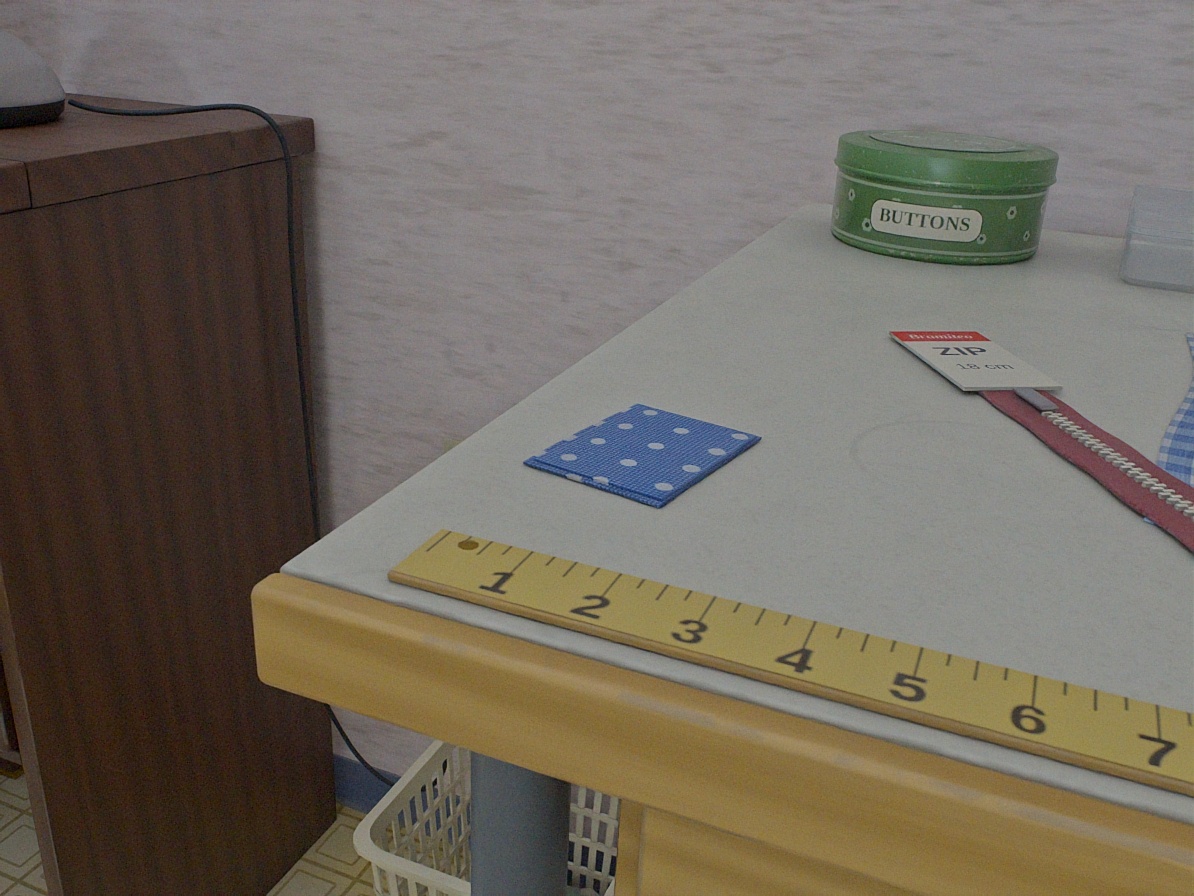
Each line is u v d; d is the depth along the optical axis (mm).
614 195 898
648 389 428
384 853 839
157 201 825
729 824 246
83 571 827
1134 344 512
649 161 877
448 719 269
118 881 928
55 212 742
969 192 628
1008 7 742
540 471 353
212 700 1000
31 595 785
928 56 771
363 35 938
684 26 830
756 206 855
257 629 285
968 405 427
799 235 703
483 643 262
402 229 988
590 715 251
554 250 936
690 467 356
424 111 940
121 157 780
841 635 265
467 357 1007
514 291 965
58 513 794
